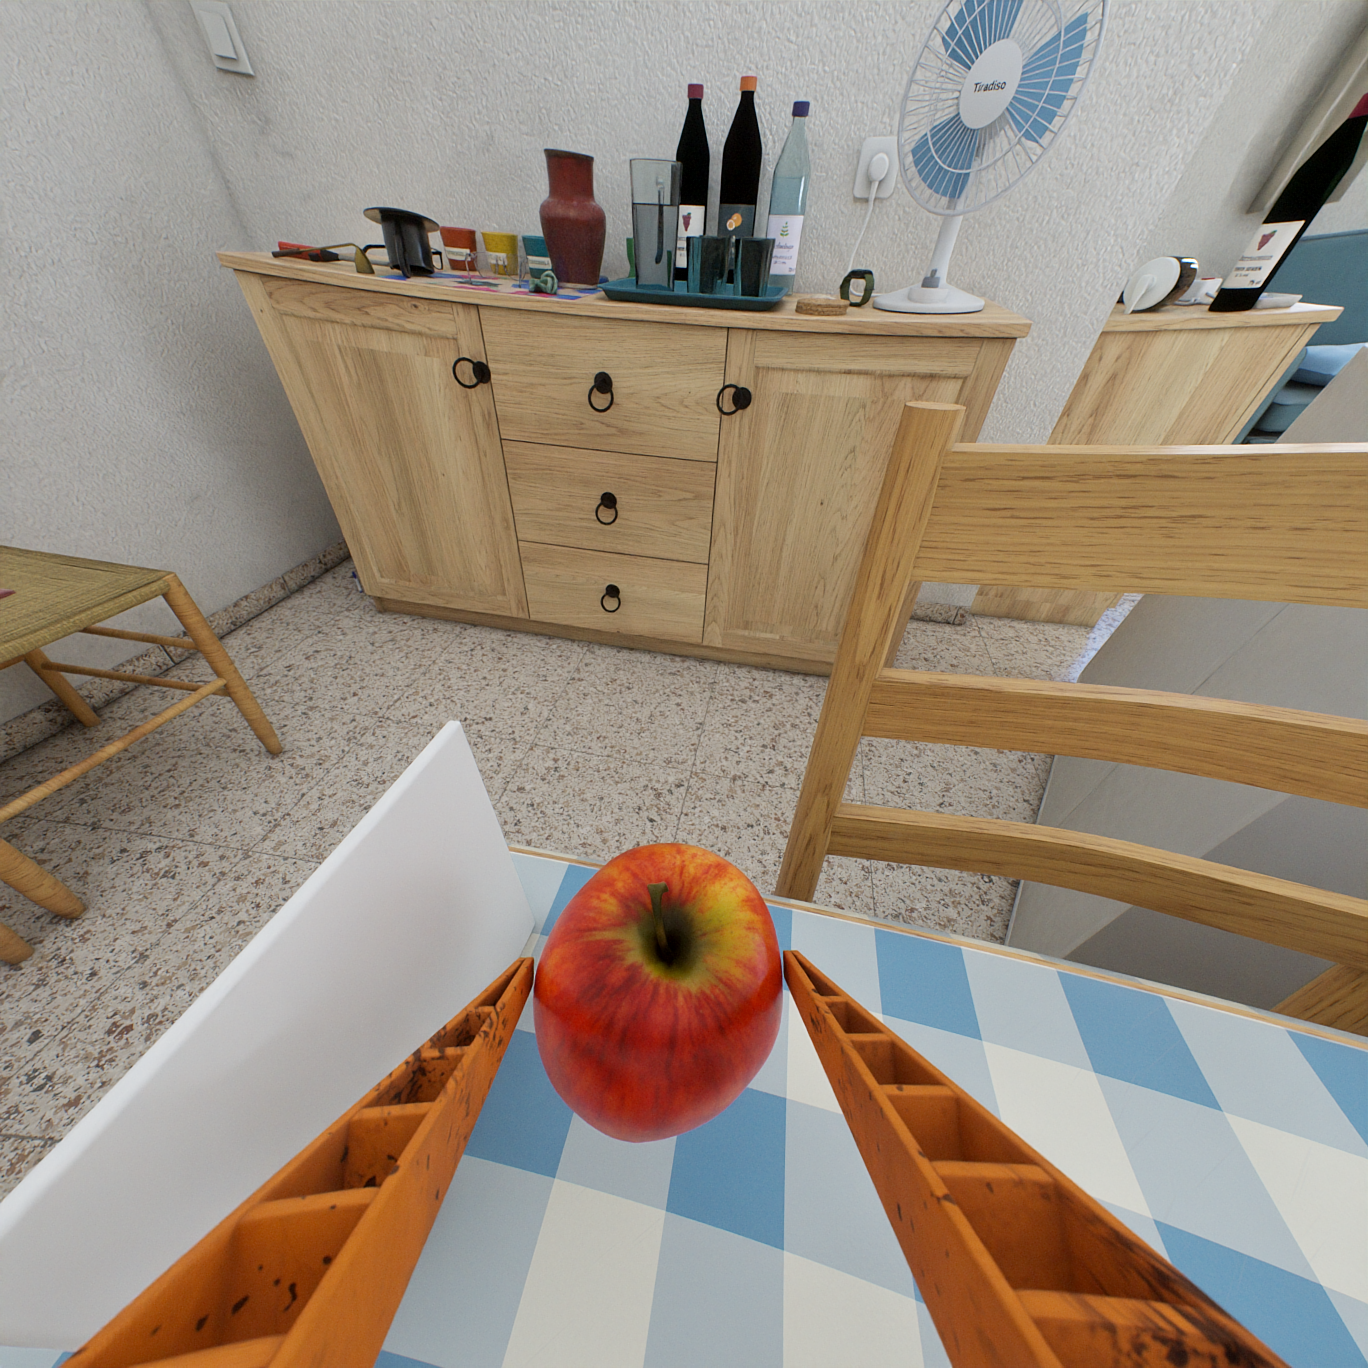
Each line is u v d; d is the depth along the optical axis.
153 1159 0.106
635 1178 0.183
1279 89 2.515
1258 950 0.630
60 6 1.300
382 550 1.642
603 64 1.289
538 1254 0.171
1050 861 0.422
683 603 1.547
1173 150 1.225
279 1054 0.126
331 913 0.133
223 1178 0.119
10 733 1.292
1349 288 2.578
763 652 1.596
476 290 1.182
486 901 0.199
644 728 1.442
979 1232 0.076
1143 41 1.162
